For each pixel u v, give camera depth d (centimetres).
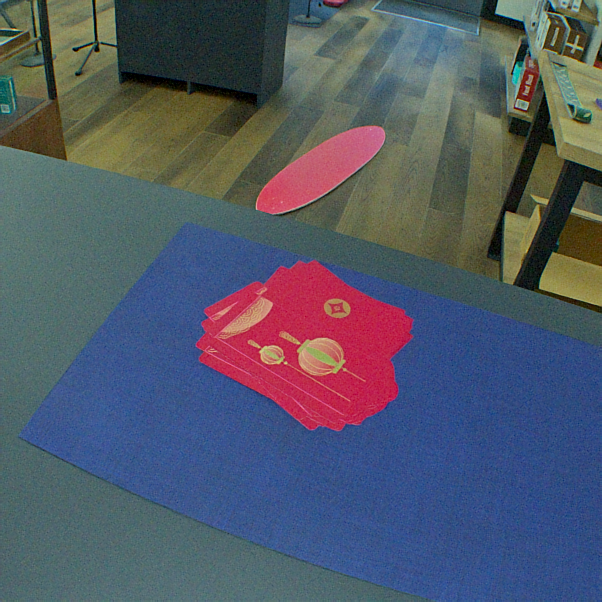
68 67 307.7
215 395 54.5
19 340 56.6
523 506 48.4
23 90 281.3
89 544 41.9
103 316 60.6
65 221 72.2
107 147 238.7
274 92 294.1
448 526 46.5
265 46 257.2
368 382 57.4
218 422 52.3
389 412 55.2
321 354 59.5
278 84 296.6
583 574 43.2
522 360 62.0
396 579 42.6
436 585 42.4
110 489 45.9
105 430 50.0
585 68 153.9
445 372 59.7
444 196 235.1
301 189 224.6
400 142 267.2
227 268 68.2
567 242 173.9
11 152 84.5
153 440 50.0
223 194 218.8
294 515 46.2
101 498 45.2
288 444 51.4
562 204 121.4
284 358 58.6
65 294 62.4
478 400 57.3
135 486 46.4
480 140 281.1
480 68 371.4
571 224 169.0
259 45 255.2
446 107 307.6
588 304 157.4
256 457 50.0
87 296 62.6
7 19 320.7
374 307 65.5
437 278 71.2
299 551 43.8
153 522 44.3
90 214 73.8
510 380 59.7
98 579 39.8
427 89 324.7
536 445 53.6
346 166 241.7
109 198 76.9
